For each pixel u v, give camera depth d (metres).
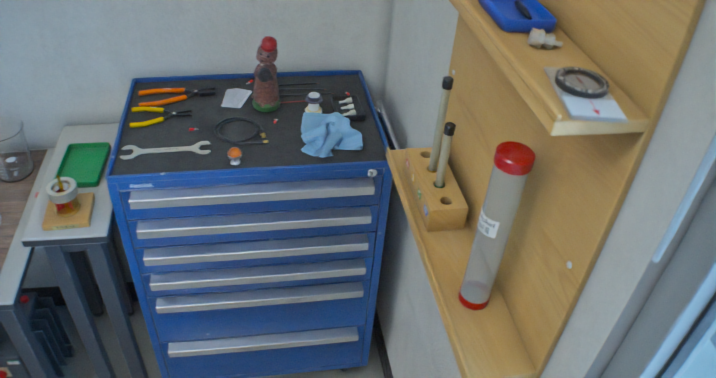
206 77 1.589
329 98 1.552
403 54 1.503
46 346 1.692
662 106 0.541
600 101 0.560
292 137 1.399
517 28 0.678
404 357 1.679
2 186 1.510
